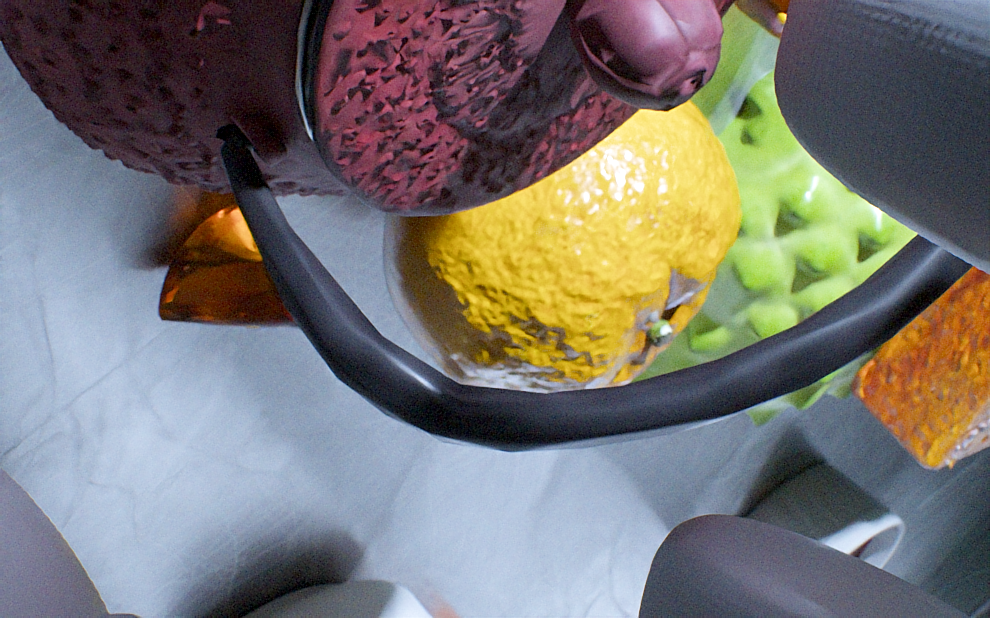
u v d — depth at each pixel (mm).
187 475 371
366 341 198
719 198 322
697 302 341
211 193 309
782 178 419
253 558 419
